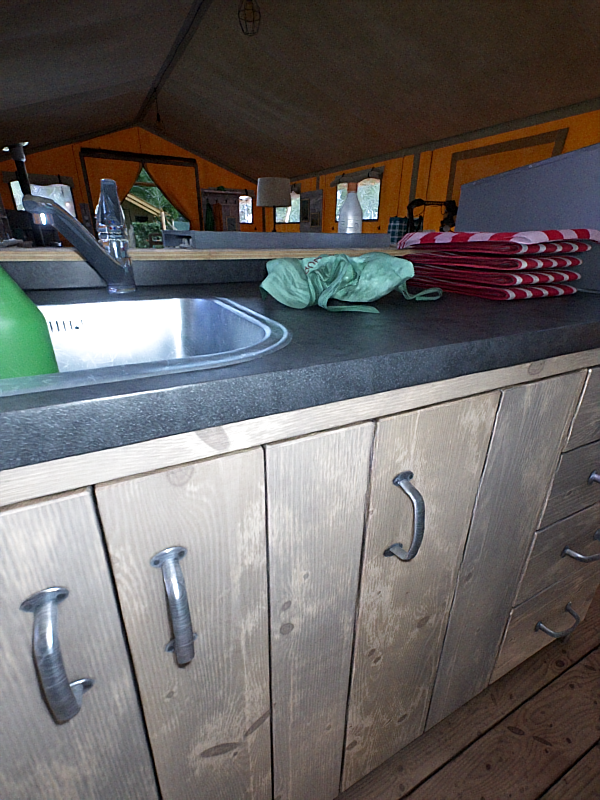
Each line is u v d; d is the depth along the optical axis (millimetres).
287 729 539
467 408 468
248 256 860
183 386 288
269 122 5392
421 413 433
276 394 327
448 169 4438
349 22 3153
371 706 633
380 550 491
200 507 342
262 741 521
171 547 343
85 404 261
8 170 6759
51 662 286
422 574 560
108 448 287
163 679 396
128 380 295
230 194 8356
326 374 344
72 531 296
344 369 351
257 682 470
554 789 809
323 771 634
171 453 311
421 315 546
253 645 442
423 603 592
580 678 1003
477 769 832
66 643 329
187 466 323
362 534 476
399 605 561
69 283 730
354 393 367
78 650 337
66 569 305
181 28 3910
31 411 248
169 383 291
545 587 805
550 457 610
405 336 433
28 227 6952
